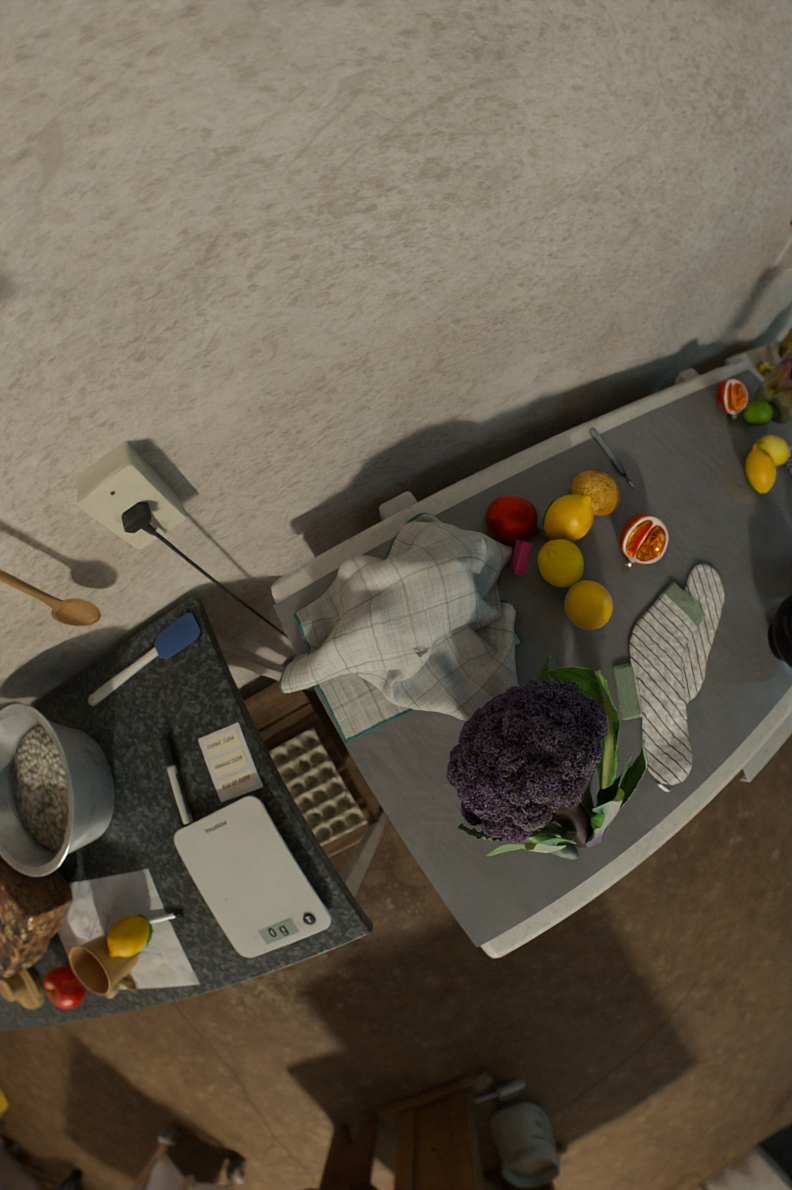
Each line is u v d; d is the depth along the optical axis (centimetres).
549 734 33.0
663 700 48.1
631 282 49.1
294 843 50.5
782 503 58.5
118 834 49.4
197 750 54.0
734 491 58.8
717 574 53.7
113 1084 80.1
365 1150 69.8
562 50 14.7
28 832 42.4
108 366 25.8
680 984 103.5
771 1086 75.2
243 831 49.2
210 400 36.1
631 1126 79.1
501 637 50.2
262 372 36.9
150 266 20.9
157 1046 92.2
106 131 10.5
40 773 45.4
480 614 45.5
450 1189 45.9
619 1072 91.4
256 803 50.4
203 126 13.7
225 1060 93.5
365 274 32.4
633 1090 87.1
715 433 62.4
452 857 44.1
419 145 21.7
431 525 48.9
